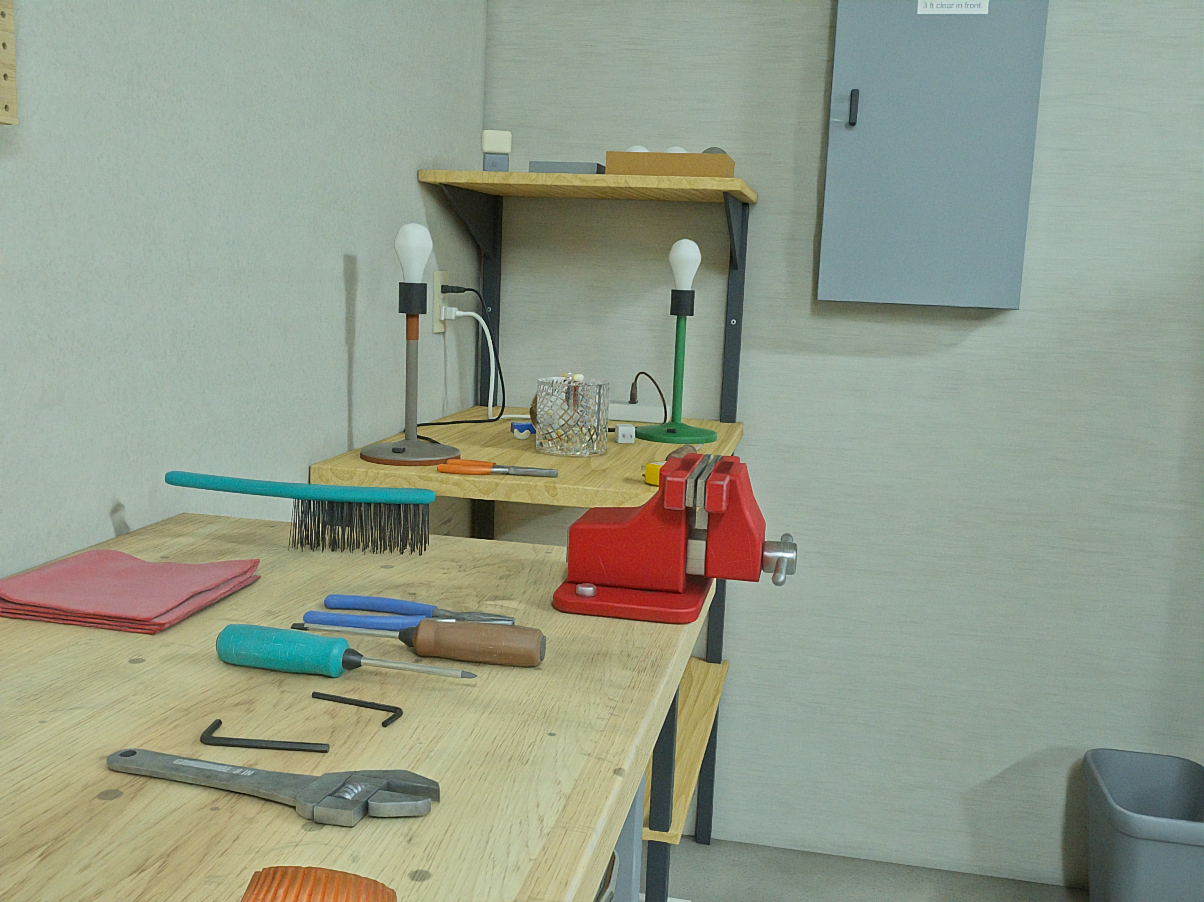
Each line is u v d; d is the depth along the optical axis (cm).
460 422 214.3
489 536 244.6
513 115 233.6
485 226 229.7
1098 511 222.4
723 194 195.4
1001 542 226.9
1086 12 210.1
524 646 86.5
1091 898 217.1
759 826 245.5
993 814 235.1
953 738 234.5
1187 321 214.3
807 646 237.7
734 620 240.0
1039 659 228.7
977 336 222.1
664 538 103.0
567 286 236.6
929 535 229.5
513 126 234.0
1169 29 207.8
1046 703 229.7
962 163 208.9
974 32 205.3
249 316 147.0
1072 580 225.3
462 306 230.0
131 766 66.9
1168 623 222.9
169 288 129.0
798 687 239.3
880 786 239.0
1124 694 226.5
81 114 112.1
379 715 77.2
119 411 121.6
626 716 78.8
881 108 210.2
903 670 234.5
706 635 241.6
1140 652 224.7
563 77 230.5
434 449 173.8
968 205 209.7
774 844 245.4
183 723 74.6
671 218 230.4
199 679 82.3
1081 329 218.2
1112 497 221.5
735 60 223.5
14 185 103.8
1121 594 223.8
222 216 138.9
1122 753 220.1
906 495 229.2
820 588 235.4
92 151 114.2
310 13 157.4
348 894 42.2
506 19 231.1
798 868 236.9
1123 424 219.2
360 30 173.6
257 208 147.0
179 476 118.6
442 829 62.2
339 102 168.2
